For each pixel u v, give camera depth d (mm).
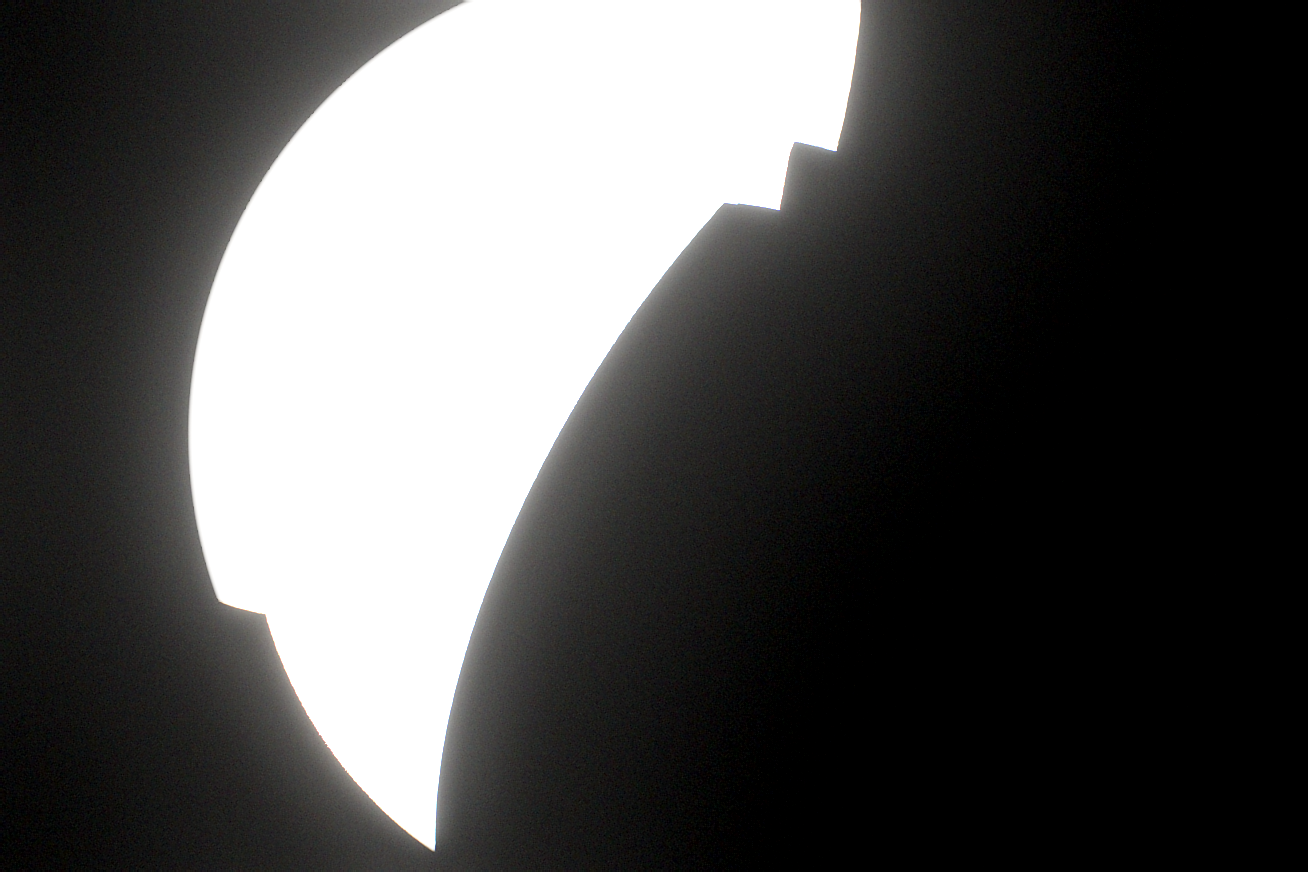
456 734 178
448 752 146
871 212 133
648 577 358
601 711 250
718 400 390
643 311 650
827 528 328
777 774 163
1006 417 84
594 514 404
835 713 175
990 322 80
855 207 144
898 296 150
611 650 303
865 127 304
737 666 288
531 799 127
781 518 347
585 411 499
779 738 214
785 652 293
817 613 319
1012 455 82
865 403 226
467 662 264
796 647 295
